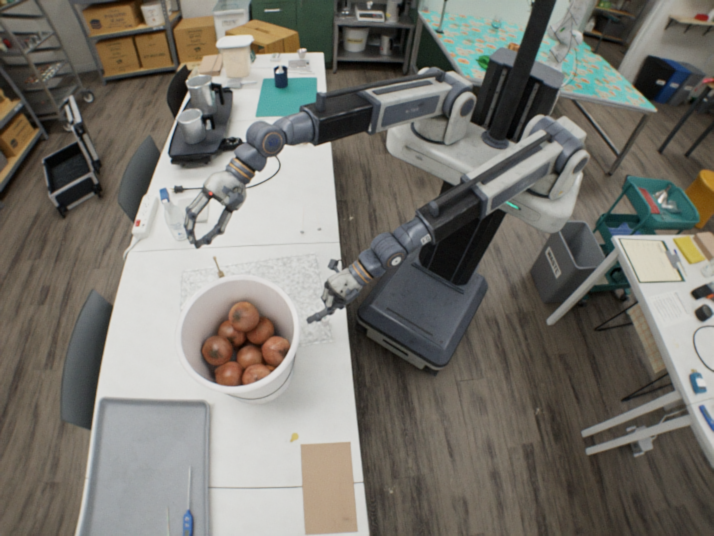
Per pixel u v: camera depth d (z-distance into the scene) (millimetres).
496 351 1874
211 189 682
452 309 1701
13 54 2141
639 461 1529
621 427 1639
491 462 1546
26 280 1870
